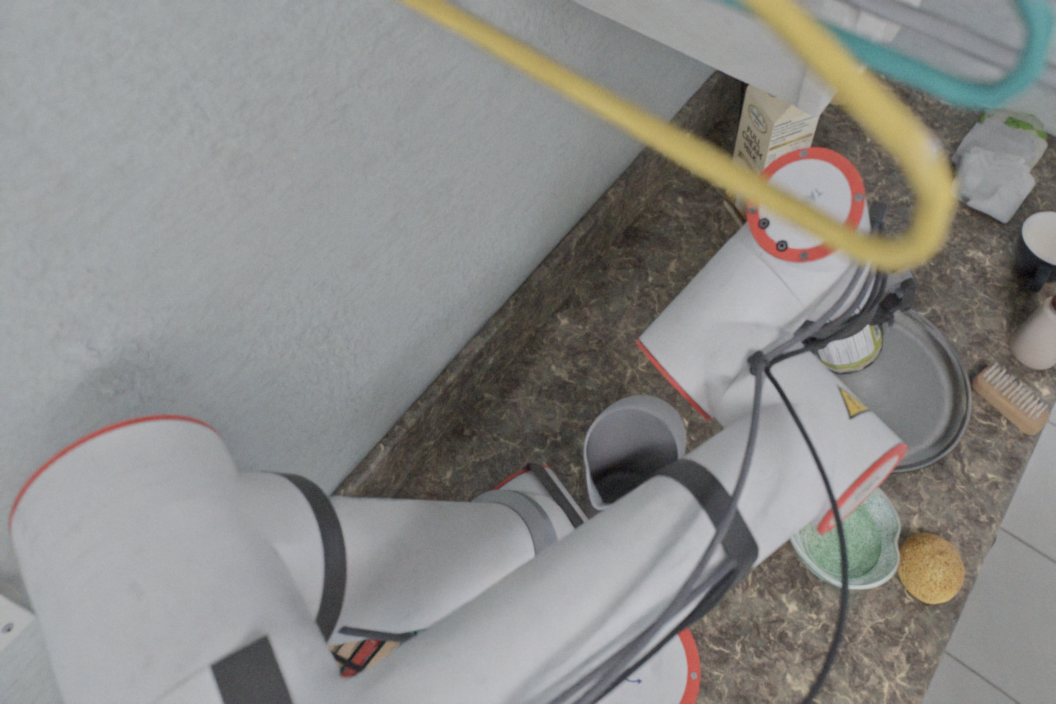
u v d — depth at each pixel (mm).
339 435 858
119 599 368
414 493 1001
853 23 583
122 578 373
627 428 907
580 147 1004
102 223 508
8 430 523
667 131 212
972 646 1754
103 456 408
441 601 583
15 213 459
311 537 458
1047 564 1843
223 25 512
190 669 351
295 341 722
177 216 552
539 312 1093
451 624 409
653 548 440
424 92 706
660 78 1104
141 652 355
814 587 921
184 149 532
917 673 868
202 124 534
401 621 554
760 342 548
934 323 1108
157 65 488
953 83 218
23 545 404
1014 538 1879
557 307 1137
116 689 350
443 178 791
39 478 406
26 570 402
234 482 442
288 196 630
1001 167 1211
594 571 427
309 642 390
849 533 939
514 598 415
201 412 664
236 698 347
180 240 564
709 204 1240
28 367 513
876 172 1263
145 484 403
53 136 456
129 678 351
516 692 389
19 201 458
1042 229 1143
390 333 845
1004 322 1105
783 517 482
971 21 1266
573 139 978
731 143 1309
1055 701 1689
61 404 547
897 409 1038
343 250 717
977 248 1175
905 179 1253
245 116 560
